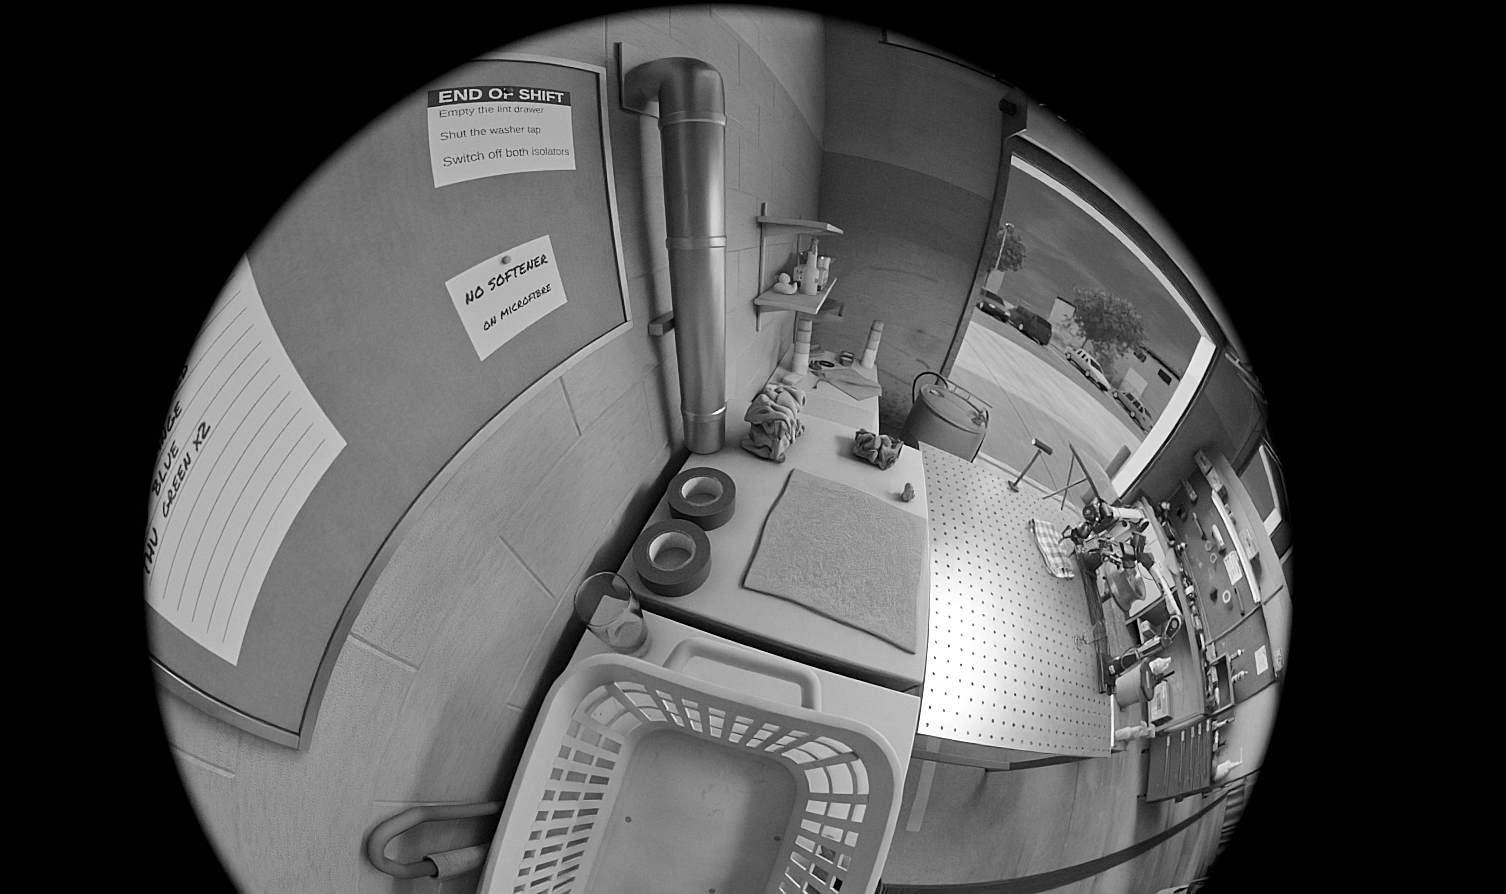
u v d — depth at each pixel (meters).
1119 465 1.776
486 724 0.411
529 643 0.491
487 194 0.106
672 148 0.190
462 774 0.357
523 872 0.332
